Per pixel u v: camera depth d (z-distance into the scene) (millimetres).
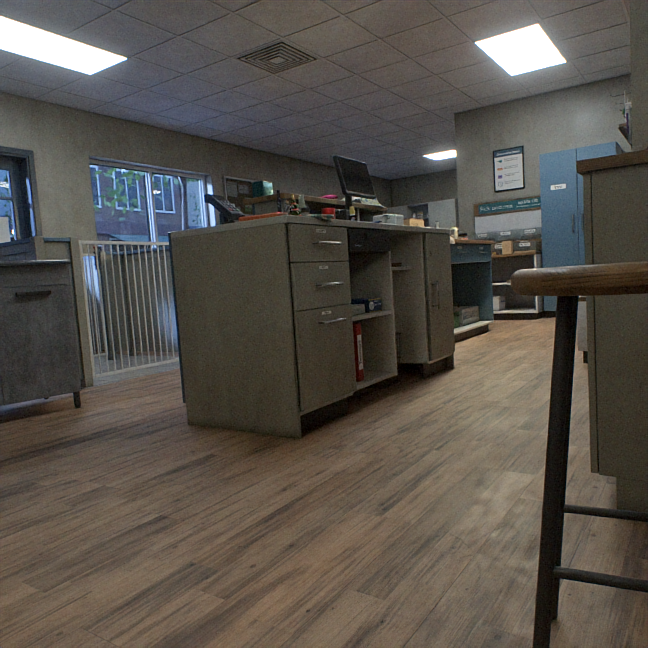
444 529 1404
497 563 1227
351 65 5530
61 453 2304
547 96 6802
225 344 2460
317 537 1407
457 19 4666
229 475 1905
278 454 2100
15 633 1088
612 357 1408
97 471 2041
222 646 1008
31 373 2994
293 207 2678
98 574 1294
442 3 4368
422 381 3309
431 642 981
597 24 4950
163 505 1680
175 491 1789
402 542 1351
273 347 2309
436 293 3403
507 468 1798
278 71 5556
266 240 2268
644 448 1391
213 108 6590
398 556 1286
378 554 1301
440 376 3427
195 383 2594
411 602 1103
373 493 1665
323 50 5120
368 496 1645
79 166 6277
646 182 1327
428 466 1864
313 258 2345
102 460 2171
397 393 3025
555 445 769
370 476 1807
